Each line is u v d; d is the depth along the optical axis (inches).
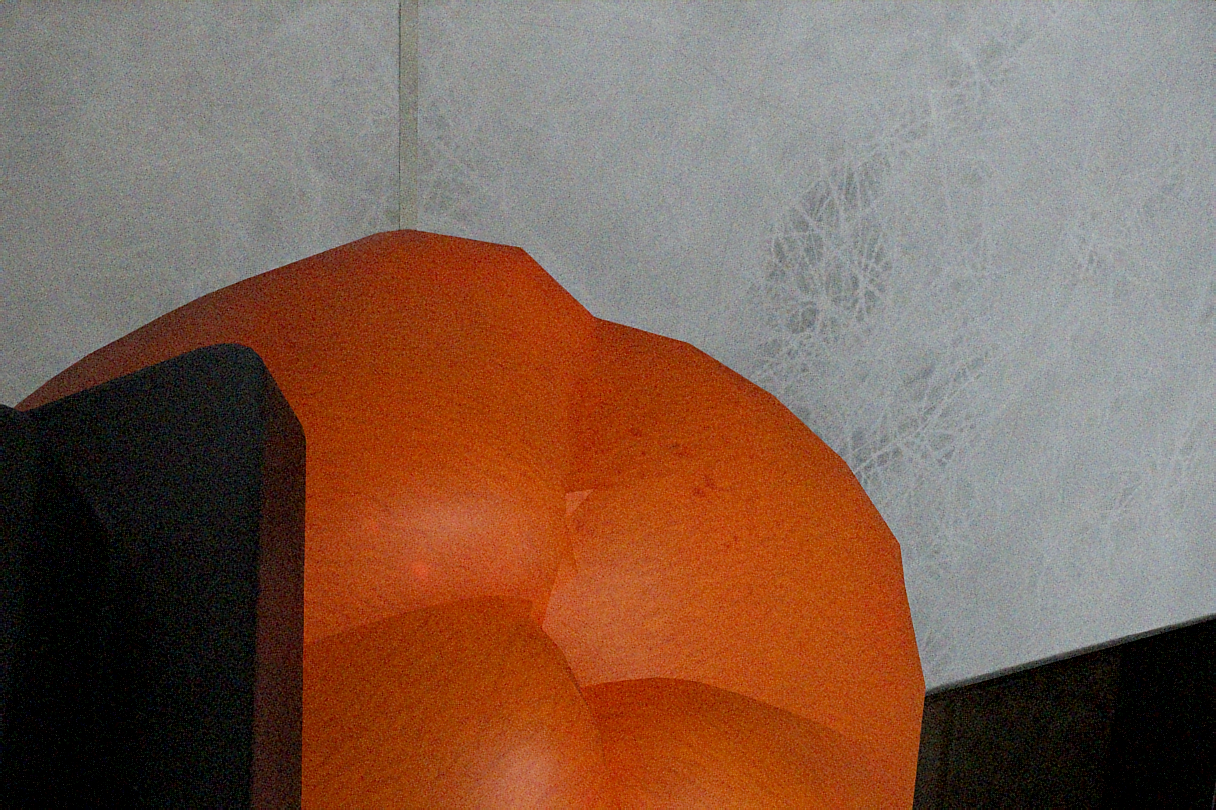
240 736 5.02
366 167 14.38
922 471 16.99
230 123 13.93
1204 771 73.18
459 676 5.88
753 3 15.00
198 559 5.43
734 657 6.41
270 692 5.18
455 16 14.23
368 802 5.82
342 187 14.36
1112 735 76.80
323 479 6.04
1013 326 16.82
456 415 6.15
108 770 5.09
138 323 14.18
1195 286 17.34
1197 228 17.14
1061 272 16.80
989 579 17.64
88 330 14.07
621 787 6.03
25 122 13.44
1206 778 73.15
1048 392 17.17
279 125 14.05
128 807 5.00
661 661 6.29
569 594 6.27
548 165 14.86
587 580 6.28
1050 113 16.24
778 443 6.83
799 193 15.68
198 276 14.21
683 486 6.41
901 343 16.48
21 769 4.83
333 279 6.75
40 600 5.15
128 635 5.35
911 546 17.22
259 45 13.81
